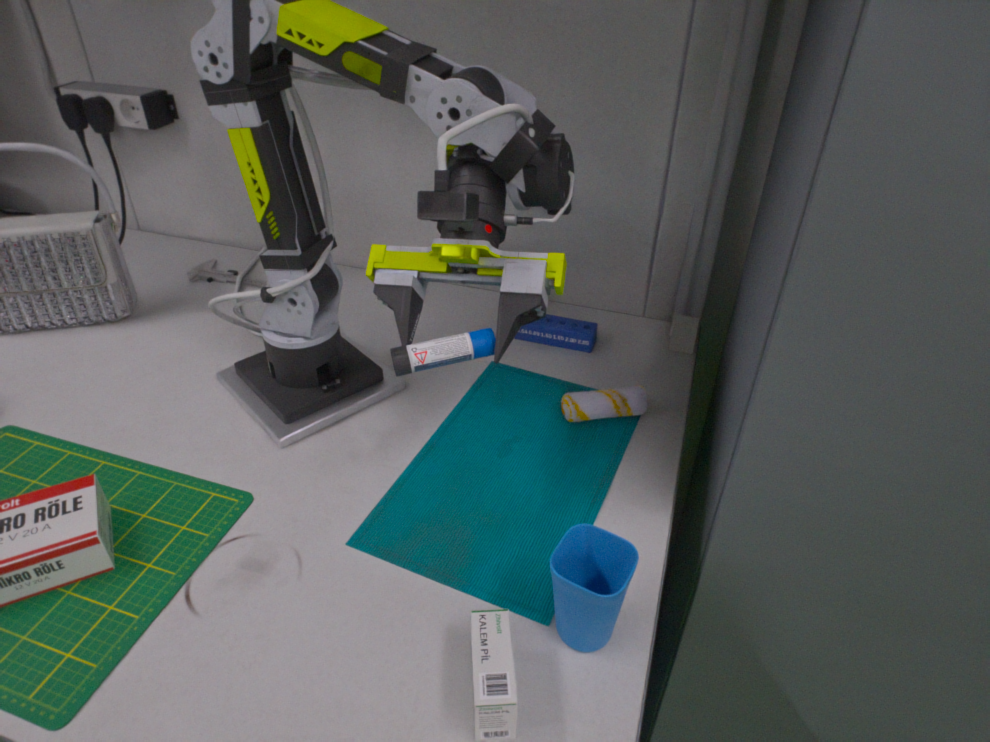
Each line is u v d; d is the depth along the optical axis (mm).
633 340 989
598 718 539
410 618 611
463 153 621
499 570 652
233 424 827
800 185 533
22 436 800
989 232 451
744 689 804
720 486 679
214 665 572
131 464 764
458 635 598
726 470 659
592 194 972
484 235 614
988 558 593
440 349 598
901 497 587
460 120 592
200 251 1212
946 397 524
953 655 670
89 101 1076
